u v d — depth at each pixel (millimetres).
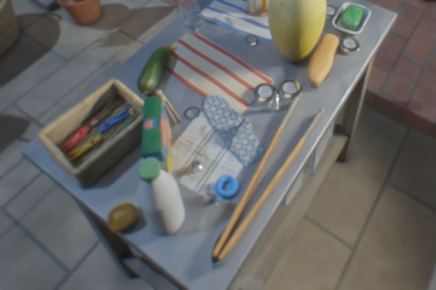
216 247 799
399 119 2006
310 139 997
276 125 1021
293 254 1561
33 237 1575
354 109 1586
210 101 1058
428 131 1963
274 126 1019
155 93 1077
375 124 1978
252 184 891
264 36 1235
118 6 2509
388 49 2329
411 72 2215
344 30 1234
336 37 1185
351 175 1791
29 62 2178
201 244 822
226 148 971
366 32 1264
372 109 2041
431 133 1957
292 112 1036
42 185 1715
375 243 1599
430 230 1641
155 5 2527
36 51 2233
